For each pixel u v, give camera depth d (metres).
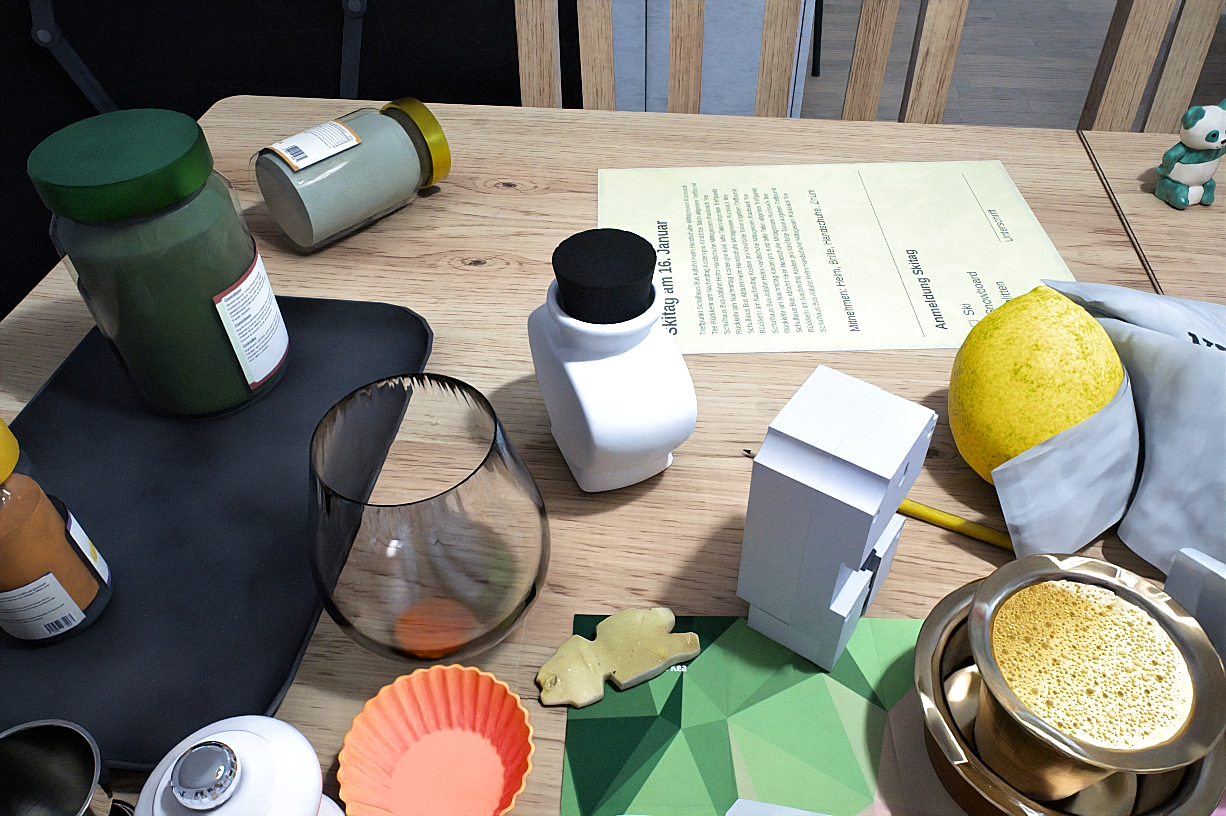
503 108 0.734
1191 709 0.282
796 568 0.338
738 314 0.535
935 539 0.415
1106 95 0.805
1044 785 0.312
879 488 0.300
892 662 0.369
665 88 1.903
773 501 0.324
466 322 0.535
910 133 0.691
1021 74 2.439
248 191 0.648
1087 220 0.601
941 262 0.569
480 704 0.344
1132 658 0.295
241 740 0.260
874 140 0.684
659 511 0.429
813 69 2.444
